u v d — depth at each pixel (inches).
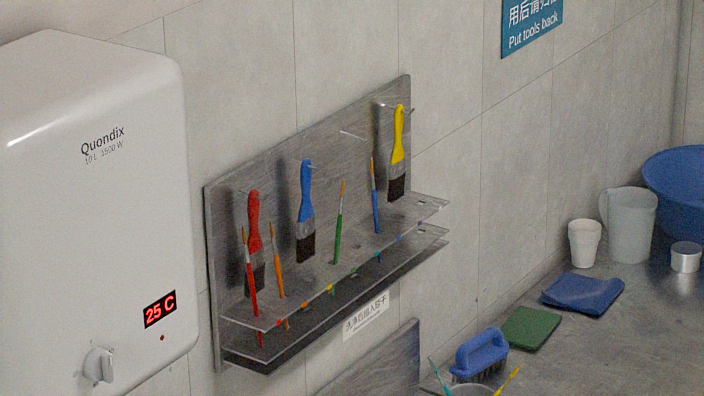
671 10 143.91
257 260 91.88
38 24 74.11
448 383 117.05
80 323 67.28
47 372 66.13
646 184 138.09
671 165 144.72
